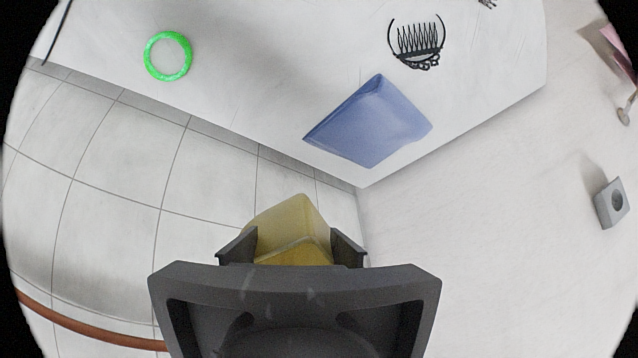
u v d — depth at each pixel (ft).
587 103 0.484
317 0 0.517
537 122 0.872
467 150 1.286
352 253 0.320
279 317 0.167
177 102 0.769
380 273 0.221
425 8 0.534
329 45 0.698
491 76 0.808
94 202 0.435
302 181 1.462
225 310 0.199
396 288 0.186
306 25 0.607
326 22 0.604
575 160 0.618
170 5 0.365
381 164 1.519
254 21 0.551
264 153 1.301
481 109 1.051
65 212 0.299
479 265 1.034
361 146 1.272
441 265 1.228
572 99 0.604
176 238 0.696
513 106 1.029
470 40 0.636
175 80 0.665
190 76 0.677
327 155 1.348
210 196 0.905
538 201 0.824
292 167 1.447
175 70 0.623
